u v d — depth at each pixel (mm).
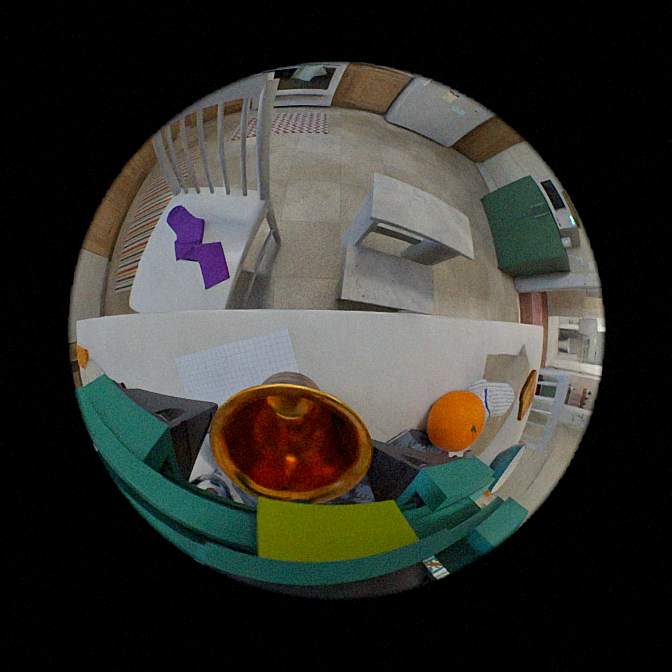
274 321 168
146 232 647
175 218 358
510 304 1277
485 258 1173
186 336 149
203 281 406
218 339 157
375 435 193
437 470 56
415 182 1018
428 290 763
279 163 829
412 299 748
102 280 443
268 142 228
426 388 203
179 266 384
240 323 161
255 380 165
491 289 1191
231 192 400
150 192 582
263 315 166
